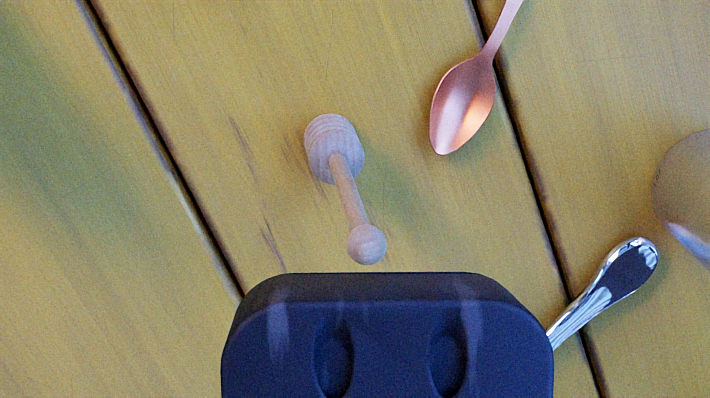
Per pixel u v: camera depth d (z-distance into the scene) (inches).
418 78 16.04
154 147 15.73
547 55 16.30
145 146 15.67
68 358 17.09
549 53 16.29
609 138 17.21
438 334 5.91
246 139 15.94
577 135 17.06
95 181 15.77
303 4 15.15
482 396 5.98
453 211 17.26
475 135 16.69
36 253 16.12
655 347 19.48
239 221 16.56
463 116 16.40
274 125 15.93
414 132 16.45
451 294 5.96
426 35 15.75
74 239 16.13
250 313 5.69
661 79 16.89
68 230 16.05
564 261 18.21
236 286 17.32
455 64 16.06
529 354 5.96
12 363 16.92
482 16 15.91
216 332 17.42
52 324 16.74
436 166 16.81
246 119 15.79
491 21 15.87
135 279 16.66
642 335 19.29
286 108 15.84
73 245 16.18
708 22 16.59
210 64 15.29
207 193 16.22
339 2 15.24
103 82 15.09
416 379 5.90
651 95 16.99
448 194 17.09
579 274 18.36
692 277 18.89
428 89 16.16
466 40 15.91
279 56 15.44
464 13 15.71
